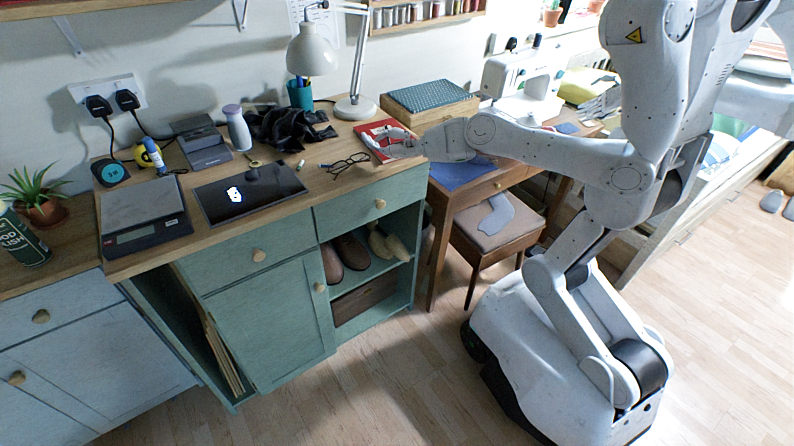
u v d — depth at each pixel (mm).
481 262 1446
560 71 1422
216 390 1189
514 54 1334
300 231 952
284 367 1314
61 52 856
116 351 1062
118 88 930
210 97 1103
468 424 1345
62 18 820
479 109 1442
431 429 1330
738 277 1879
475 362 1520
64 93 903
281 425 1330
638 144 630
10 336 857
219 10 985
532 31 1754
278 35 1109
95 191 894
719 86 726
